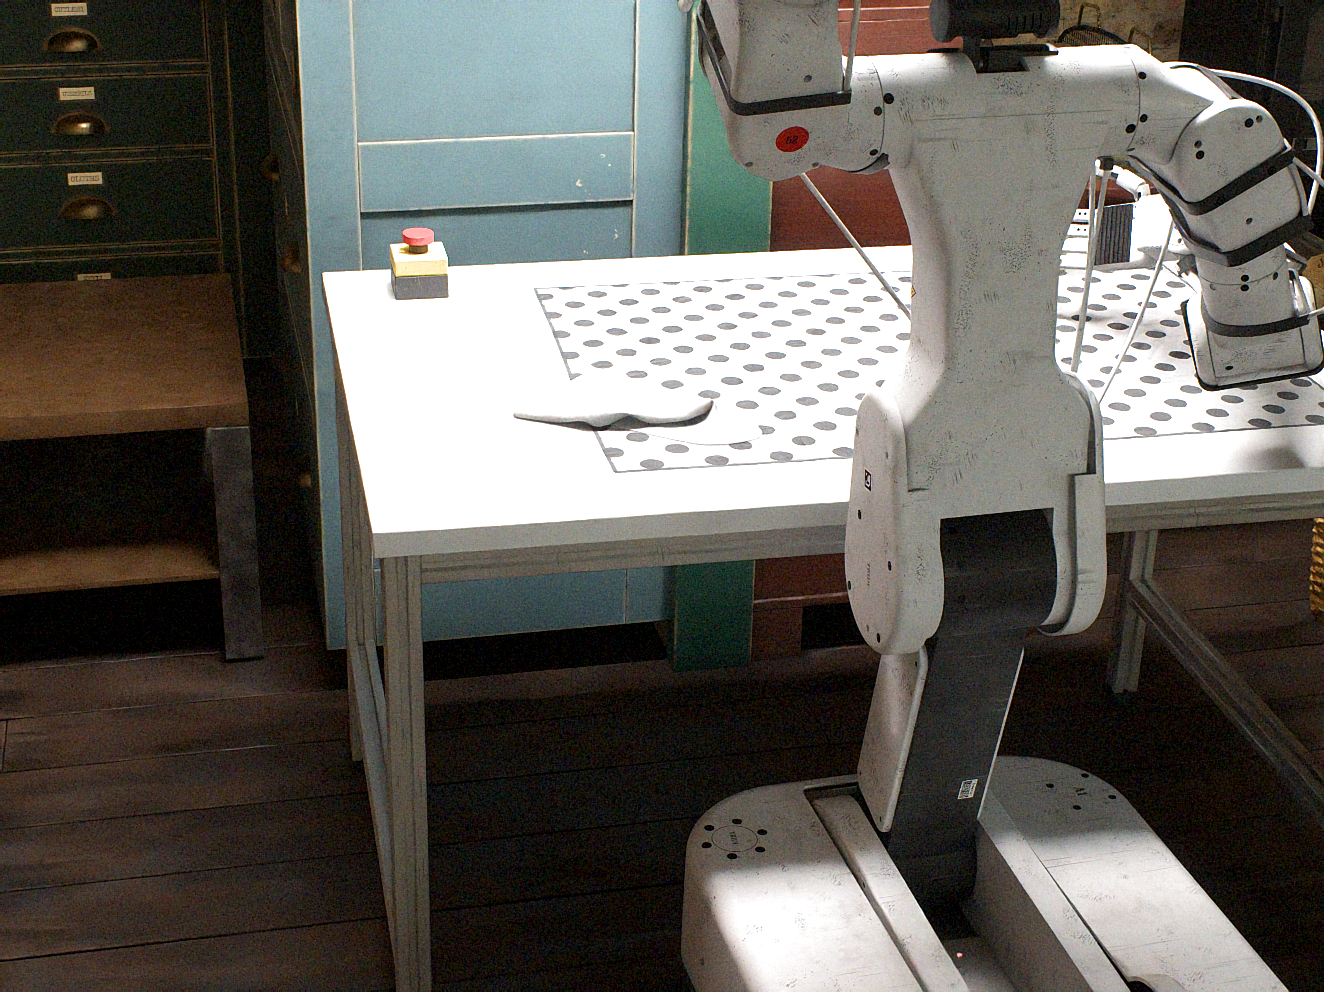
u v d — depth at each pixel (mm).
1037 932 2195
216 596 3595
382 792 2667
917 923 2163
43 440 3762
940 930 2430
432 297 2747
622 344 2612
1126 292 2822
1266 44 4465
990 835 2299
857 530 2114
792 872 2250
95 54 3996
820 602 3411
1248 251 2057
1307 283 2190
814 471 2284
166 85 4049
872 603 2091
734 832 2315
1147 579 3237
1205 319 2178
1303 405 2478
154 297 3619
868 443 2061
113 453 3717
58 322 3502
